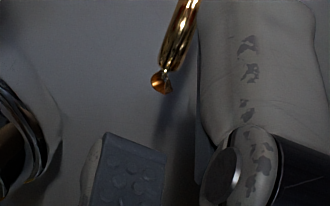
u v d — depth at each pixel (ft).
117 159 0.337
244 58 0.204
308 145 0.171
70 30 0.541
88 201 0.312
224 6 0.240
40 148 0.630
